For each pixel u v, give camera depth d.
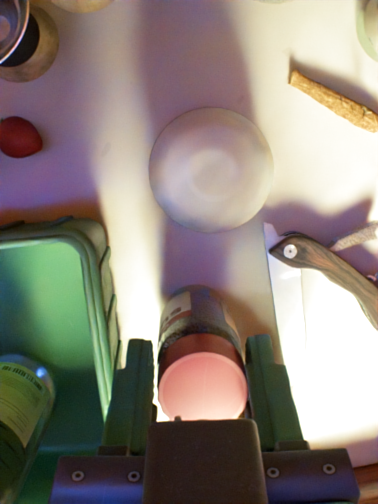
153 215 0.306
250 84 0.291
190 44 0.286
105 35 0.284
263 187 0.247
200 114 0.244
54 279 0.310
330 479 0.147
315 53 0.288
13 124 0.273
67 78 0.288
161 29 0.284
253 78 0.290
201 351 0.217
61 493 0.146
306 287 0.318
